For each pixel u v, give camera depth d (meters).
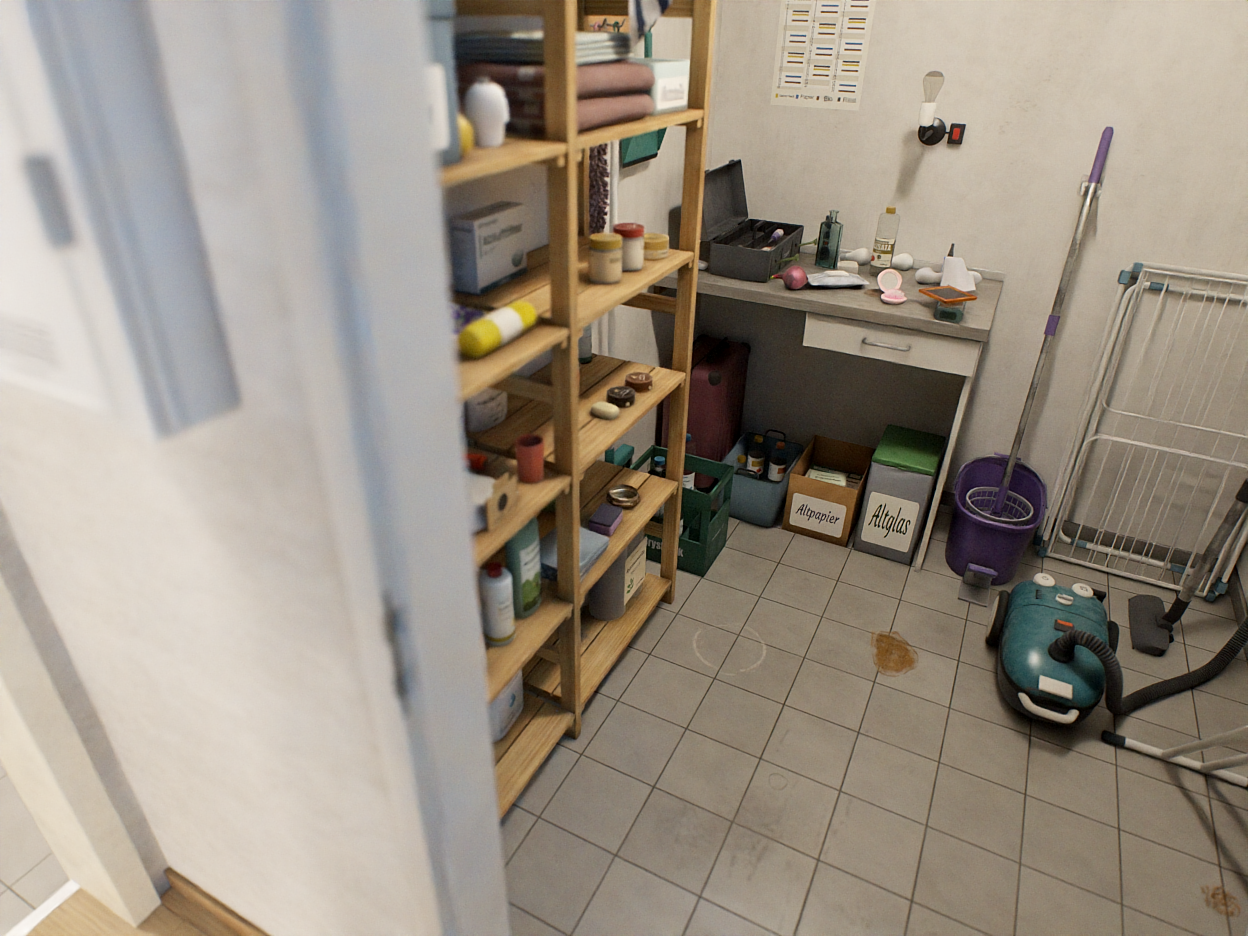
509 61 1.348
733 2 2.568
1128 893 1.673
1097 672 1.983
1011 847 1.766
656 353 2.828
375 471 0.715
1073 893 1.673
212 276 0.695
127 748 1.412
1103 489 2.713
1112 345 2.458
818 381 3.028
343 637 0.871
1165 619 2.360
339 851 1.159
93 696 1.370
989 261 2.560
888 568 2.654
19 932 1.563
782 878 1.697
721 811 1.838
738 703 2.127
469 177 1.079
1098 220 2.368
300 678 0.964
